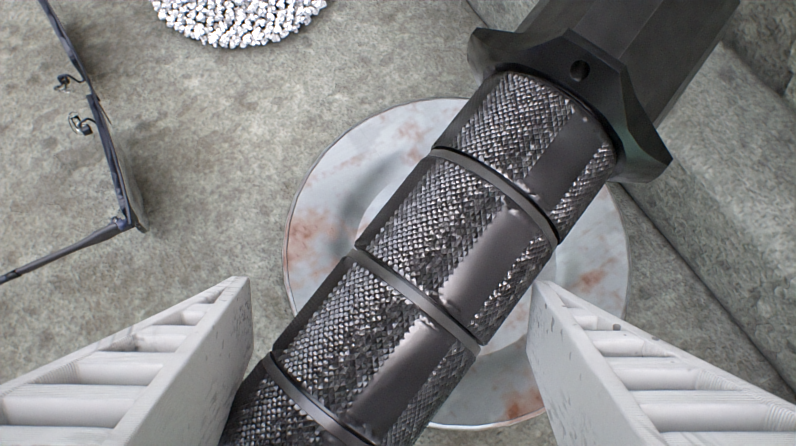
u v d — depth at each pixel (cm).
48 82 25.8
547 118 11.7
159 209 23.9
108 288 22.6
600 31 11.8
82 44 26.6
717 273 22.2
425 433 21.2
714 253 21.7
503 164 11.5
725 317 23.3
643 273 23.8
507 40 12.5
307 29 27.4
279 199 24.3
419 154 24.6
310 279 21.9
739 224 19.9
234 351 11.6
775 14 20.5
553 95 11.8
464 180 11.5
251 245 23.5
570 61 11.3
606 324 10.9
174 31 27.0
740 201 19.8
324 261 22.3
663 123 20.9
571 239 23.4
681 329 23.0
